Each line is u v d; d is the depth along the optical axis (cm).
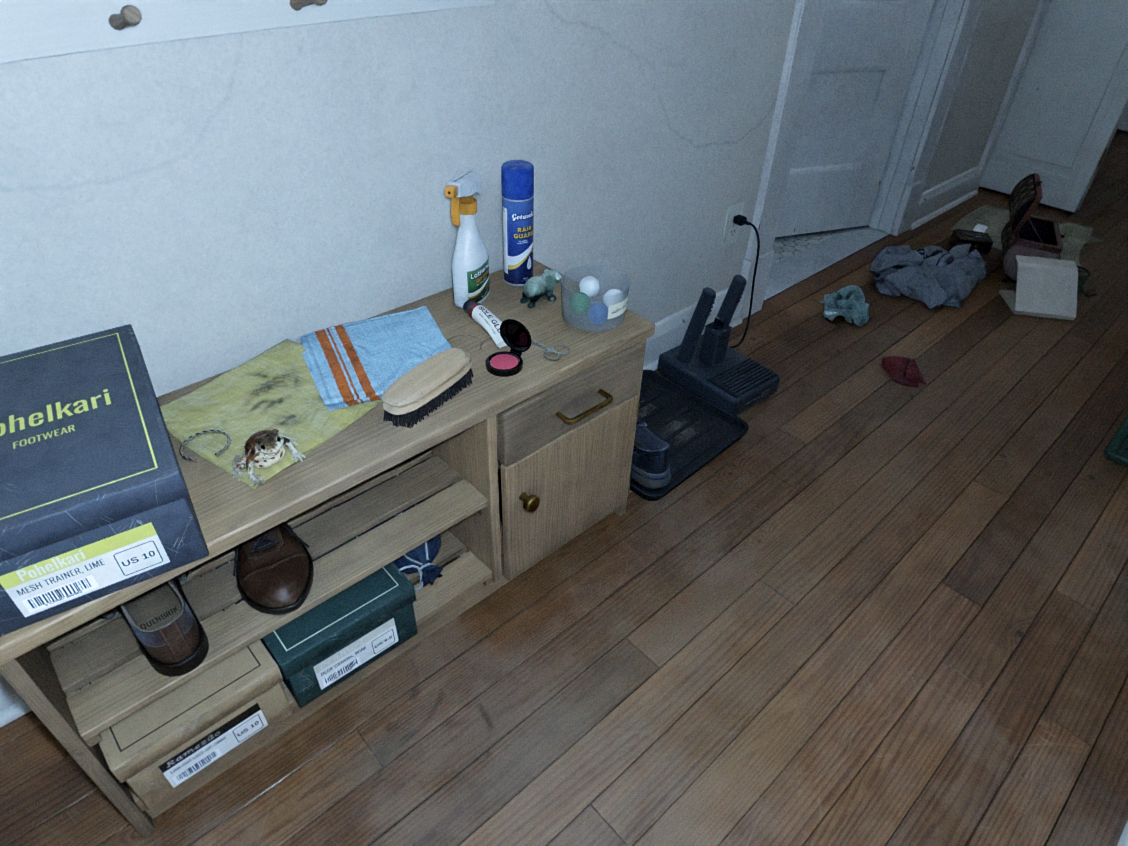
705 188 175.0
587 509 135.0
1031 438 175.0
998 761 109.8
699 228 181.6
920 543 146.2
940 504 155.4
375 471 92.0
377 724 112.0
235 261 103.3
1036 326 219.9
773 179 191.2
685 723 113.8
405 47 105.2
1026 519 152.5
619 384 121.5
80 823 98.2
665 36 140.6
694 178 169.9
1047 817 103.0
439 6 103.7
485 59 115.5
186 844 96.8
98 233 89.1
